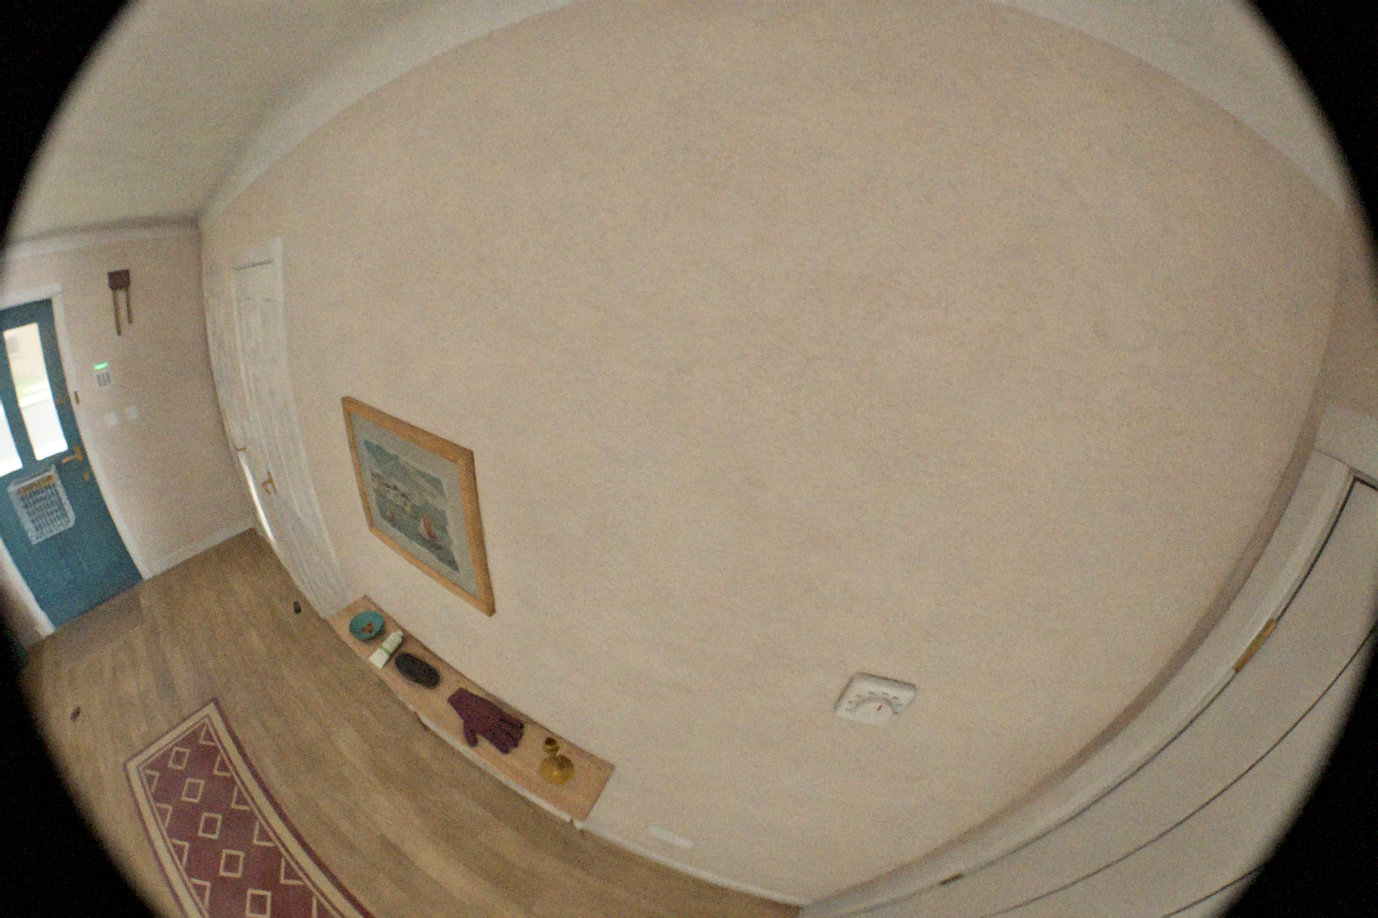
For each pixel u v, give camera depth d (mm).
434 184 437
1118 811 215
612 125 338
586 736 758
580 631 606
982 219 256
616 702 650
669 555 482
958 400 314
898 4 204
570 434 477
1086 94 169
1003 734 392
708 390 398
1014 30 173
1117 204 195
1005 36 179
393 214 483
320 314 654
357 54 365
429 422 583
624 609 546
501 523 587
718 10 259
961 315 291
